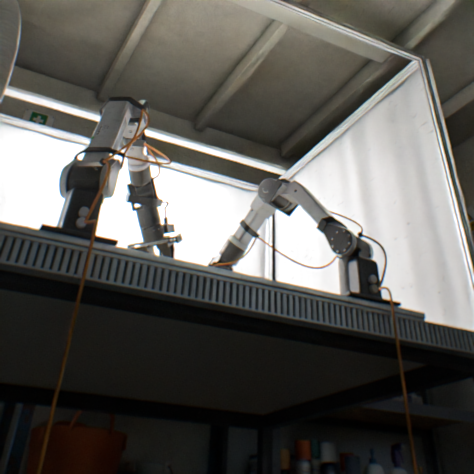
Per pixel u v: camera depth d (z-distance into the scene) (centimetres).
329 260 186.1
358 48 255.9
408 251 151.6
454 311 133.0
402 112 176.8
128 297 87.9
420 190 157.1
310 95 313.3
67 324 109.2
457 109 303.9
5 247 80.2
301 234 209.0
